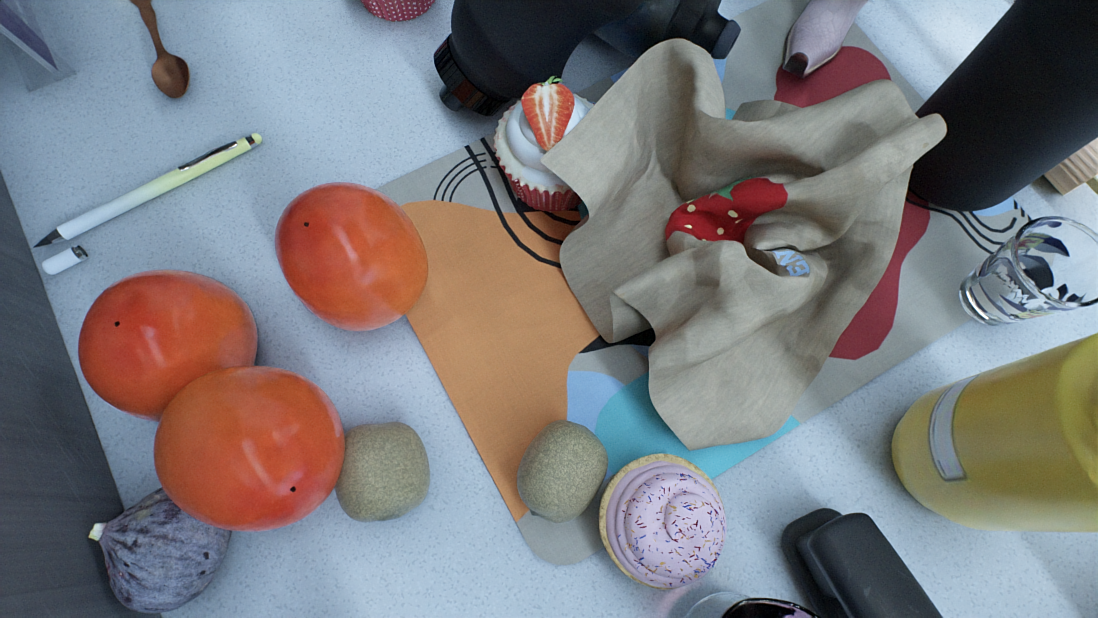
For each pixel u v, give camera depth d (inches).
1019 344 14.91
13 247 14.58
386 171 16.09
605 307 14.78
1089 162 15.00
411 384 14.37
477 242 15.39
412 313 14.79
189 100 16.65
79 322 14.71
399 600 12.97
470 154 16.16
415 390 14.33
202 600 12.92
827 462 13.98
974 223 15.77
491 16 13.79
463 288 15.01
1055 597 13.21
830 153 13.36
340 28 17.46
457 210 15.65
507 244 15.39
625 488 12.05
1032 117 12.31
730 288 12.06
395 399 14.26
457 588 13.06
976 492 11.33
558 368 14.43
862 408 14.37
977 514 11.81
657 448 13.90
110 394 11.68
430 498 13.60
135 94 16.67
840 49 17.37
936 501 12.59
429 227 15.49
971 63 13.23
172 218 15.58
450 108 16.28
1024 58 11.80
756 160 14.04
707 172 14.50
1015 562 13.41
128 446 13.85
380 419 14.12
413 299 13.52
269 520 10.69
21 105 16.50
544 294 14.99
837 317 13.95
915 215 15.81
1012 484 10.42
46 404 12.77
